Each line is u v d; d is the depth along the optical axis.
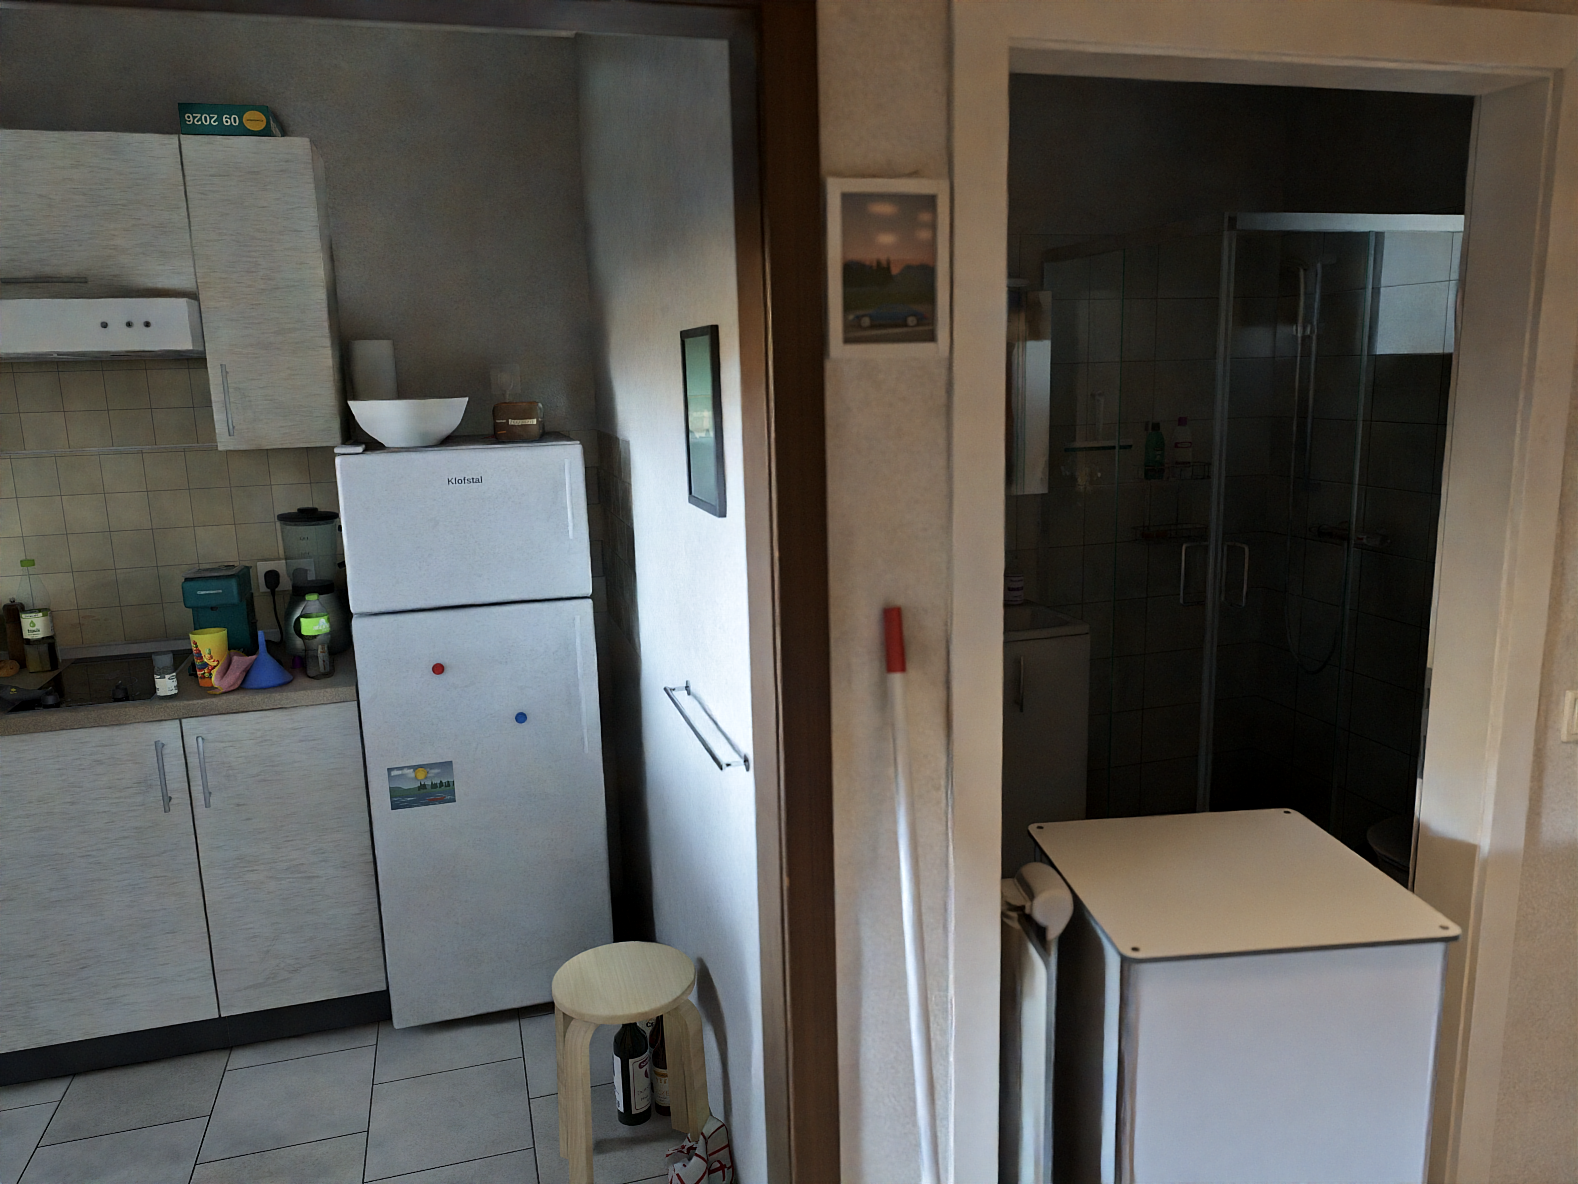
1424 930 1.475
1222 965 1.462
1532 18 1.506
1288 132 3.769
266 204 2.679
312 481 3.113
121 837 2.601
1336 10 1.422
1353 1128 1.526
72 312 2.495
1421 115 3.262
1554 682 1.749
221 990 2.725
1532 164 1.585
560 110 3.132
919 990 1.410
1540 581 1.684
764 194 1.271
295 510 3.114
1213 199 3.744
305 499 3.116
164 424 2.987
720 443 1.794
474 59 3.049
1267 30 1.401
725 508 1.815
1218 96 3.683
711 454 1.849
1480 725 1.740
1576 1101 1.933
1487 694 1.724
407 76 3.011
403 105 3.020
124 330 2.530
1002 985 1.632
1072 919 1.675
